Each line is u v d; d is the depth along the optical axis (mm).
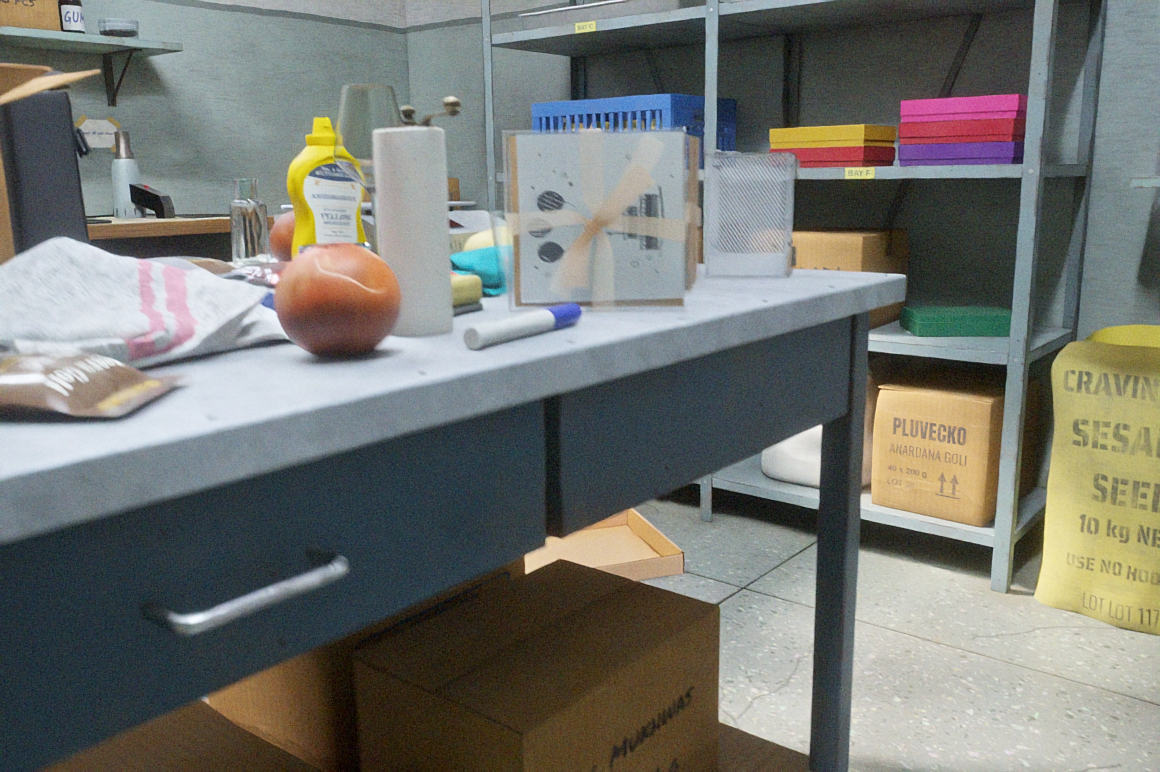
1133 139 2323
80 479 443
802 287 1048
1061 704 1780
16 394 496
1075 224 2423
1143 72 2287
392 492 627
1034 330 2452
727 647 2013
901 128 2327
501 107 3545
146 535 502
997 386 2386
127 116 3005
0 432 483
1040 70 2018
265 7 3314
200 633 533
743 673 1907
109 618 493
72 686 482
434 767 1049
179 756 1054
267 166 3393
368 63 3665
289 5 3383
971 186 2571
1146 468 1981
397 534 634
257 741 1080
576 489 782
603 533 2653
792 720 1741
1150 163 2310
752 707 1785
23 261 728
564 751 1006
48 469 432
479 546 695
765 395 1005
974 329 2365
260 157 3368
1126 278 2382
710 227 1151
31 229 1077
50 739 477
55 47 2766
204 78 3179
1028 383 2430
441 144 742
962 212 2597
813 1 2298
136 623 504
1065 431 2080
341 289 634
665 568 2367
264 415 515
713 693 1235
